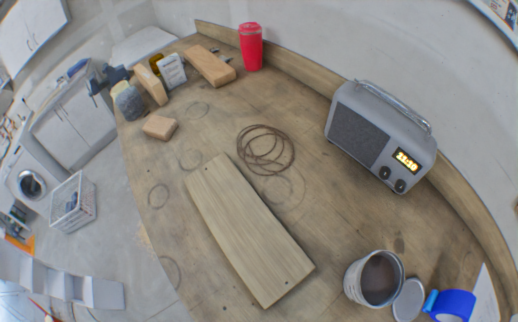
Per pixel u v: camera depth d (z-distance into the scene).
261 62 0.671
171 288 1.004
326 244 0.333
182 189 0.422
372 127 0.321
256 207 0.369
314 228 0.354
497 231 0.161
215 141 0.496
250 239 0.334
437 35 0.206
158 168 0.460
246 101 0.580
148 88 0.611
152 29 1.505
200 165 0.457
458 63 0.194
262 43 0.660
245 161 0.448
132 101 0.543
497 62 0.096
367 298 0.223
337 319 0.246
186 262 0.327
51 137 1.117
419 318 0.197
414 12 0.221
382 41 0.332
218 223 0.354
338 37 0.427
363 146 0.366
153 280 1.026
